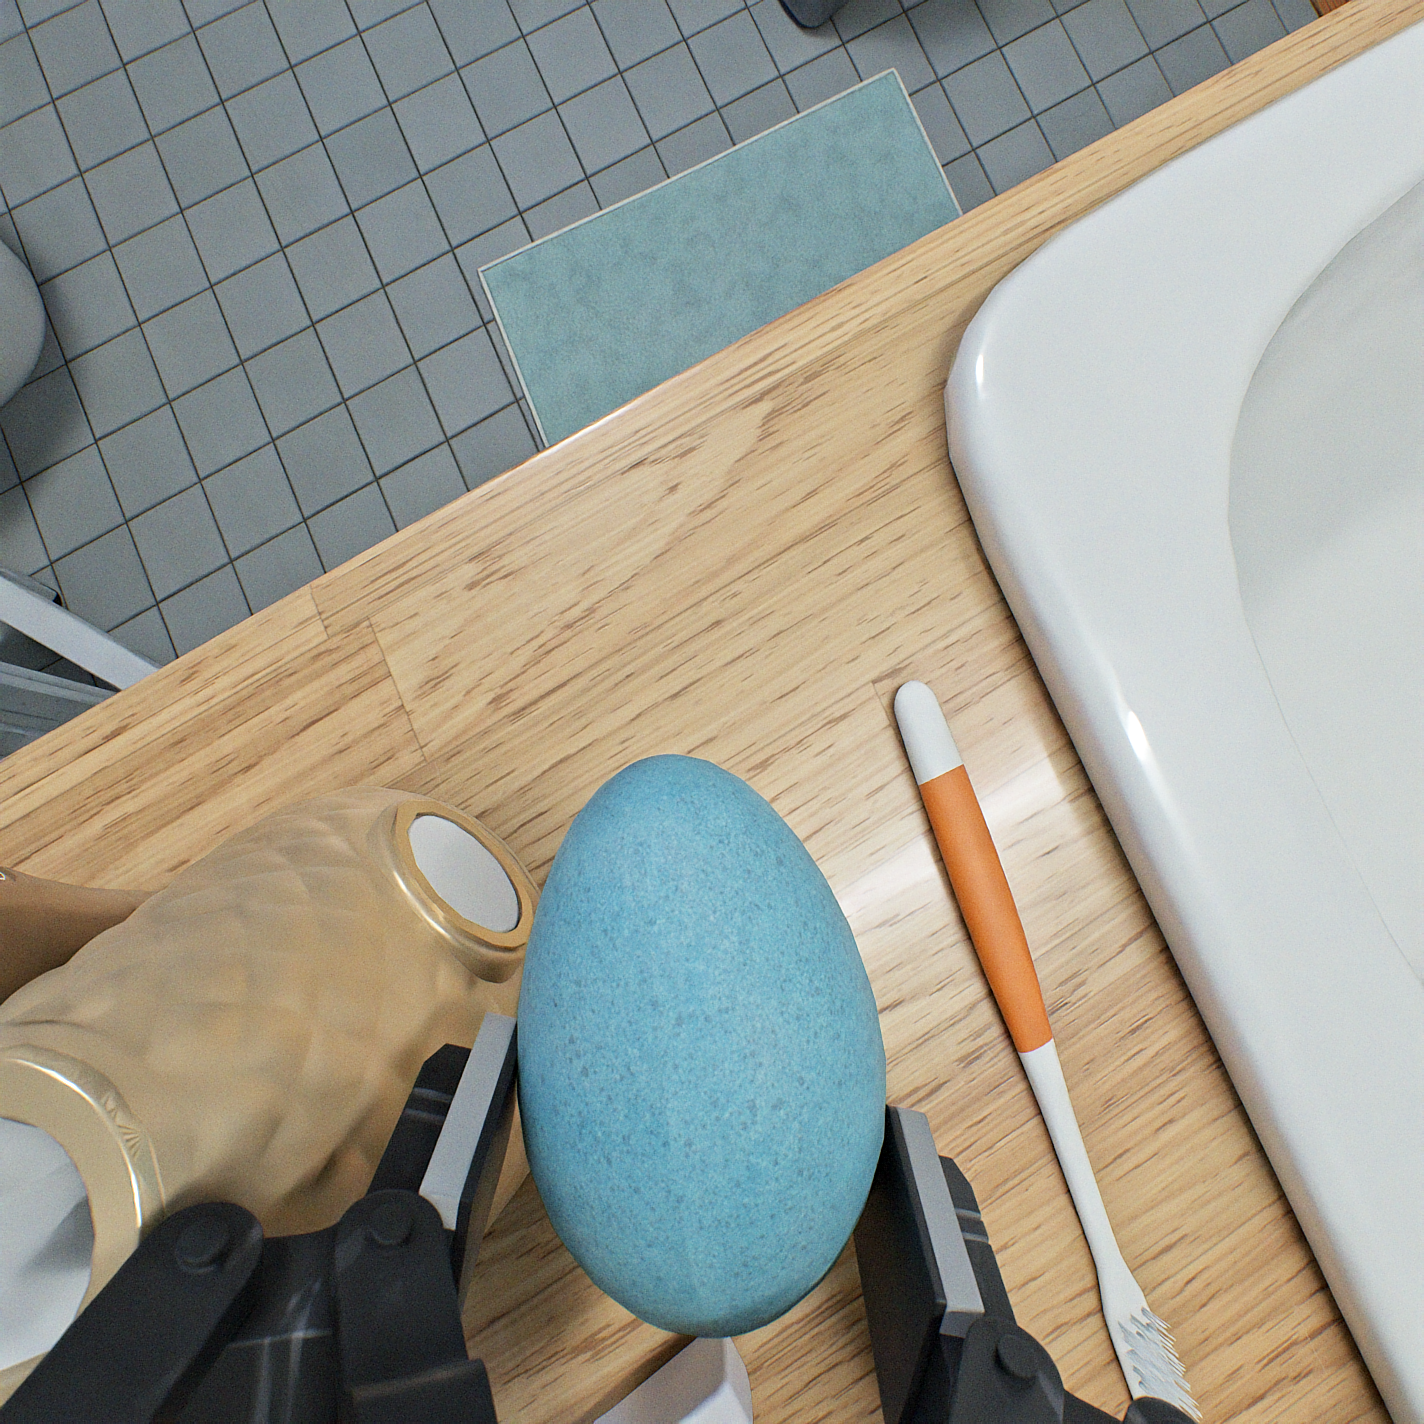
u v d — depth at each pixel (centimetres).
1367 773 39.8
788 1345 25.1
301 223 118.0
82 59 119.0
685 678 27.0
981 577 27.8
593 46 123.1
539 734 26.6
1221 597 25.9
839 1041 12.7
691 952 12.0
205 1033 11.7
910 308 28.7
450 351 117.1
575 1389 24.6
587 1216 12.4
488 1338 24.7
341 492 114.3
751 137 122.8
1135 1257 25.8
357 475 114.6
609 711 26.8
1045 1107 25.5
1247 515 40.6
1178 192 27.3
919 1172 13.6
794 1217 12.2
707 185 120.6
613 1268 12.5
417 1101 12.8
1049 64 126.5
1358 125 27.9
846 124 122.8
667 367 117.4
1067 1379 25.3
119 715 26.0
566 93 122.1
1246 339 26.9
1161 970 26.8
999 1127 26.0
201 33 120.3
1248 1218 26.1
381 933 16.3
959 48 126.1
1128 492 26.1
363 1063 14.2
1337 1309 26.0
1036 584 25.8
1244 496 40.6
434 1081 13.3
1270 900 25.0
